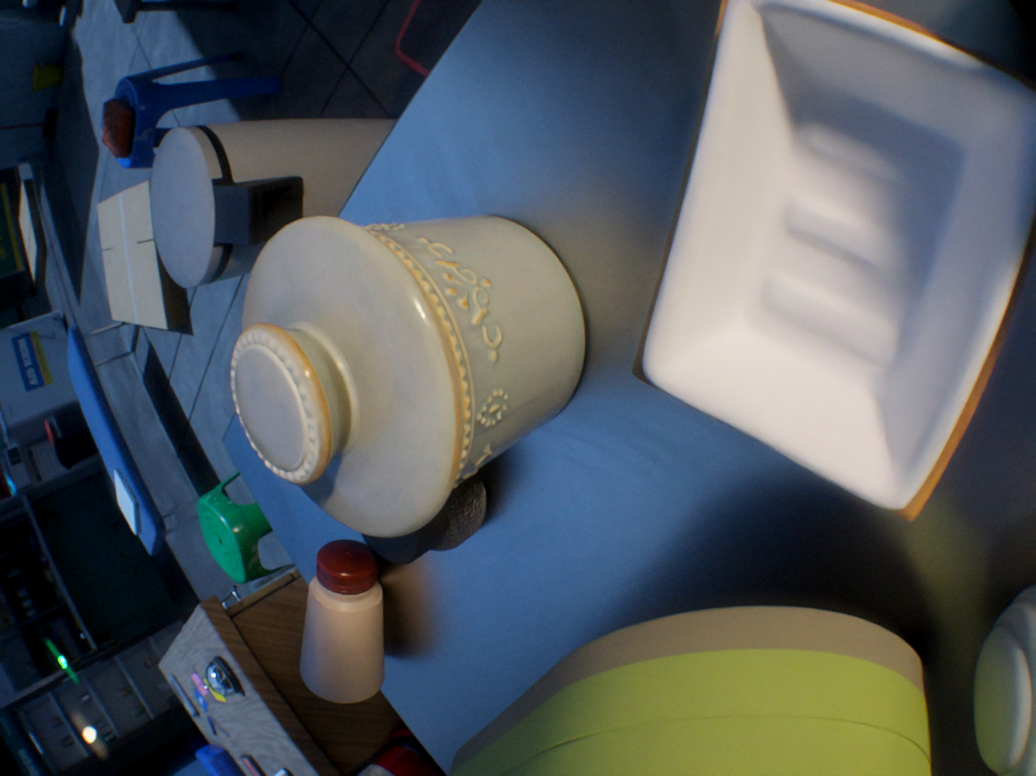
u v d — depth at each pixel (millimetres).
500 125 213
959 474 143
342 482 191
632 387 216
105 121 1332
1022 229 80
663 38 162
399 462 170
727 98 118
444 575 326
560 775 148
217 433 2504
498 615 308
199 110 1858
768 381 148
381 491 180
